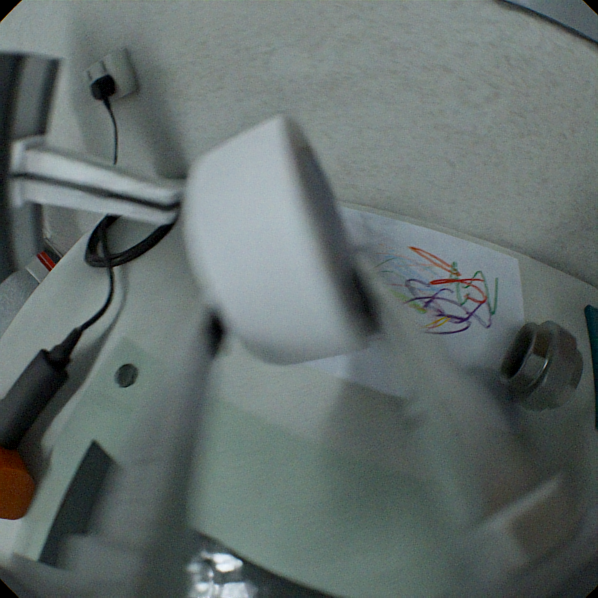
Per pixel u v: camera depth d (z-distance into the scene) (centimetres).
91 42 23.6
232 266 7.7
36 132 8.4
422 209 31.8
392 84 21.3
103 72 25.6
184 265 29.3
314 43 20.3
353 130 27.5
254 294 7.8
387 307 7.1
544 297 22.7
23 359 22.9
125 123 38.8
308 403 19.4
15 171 7.5
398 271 26.2
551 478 12.5
